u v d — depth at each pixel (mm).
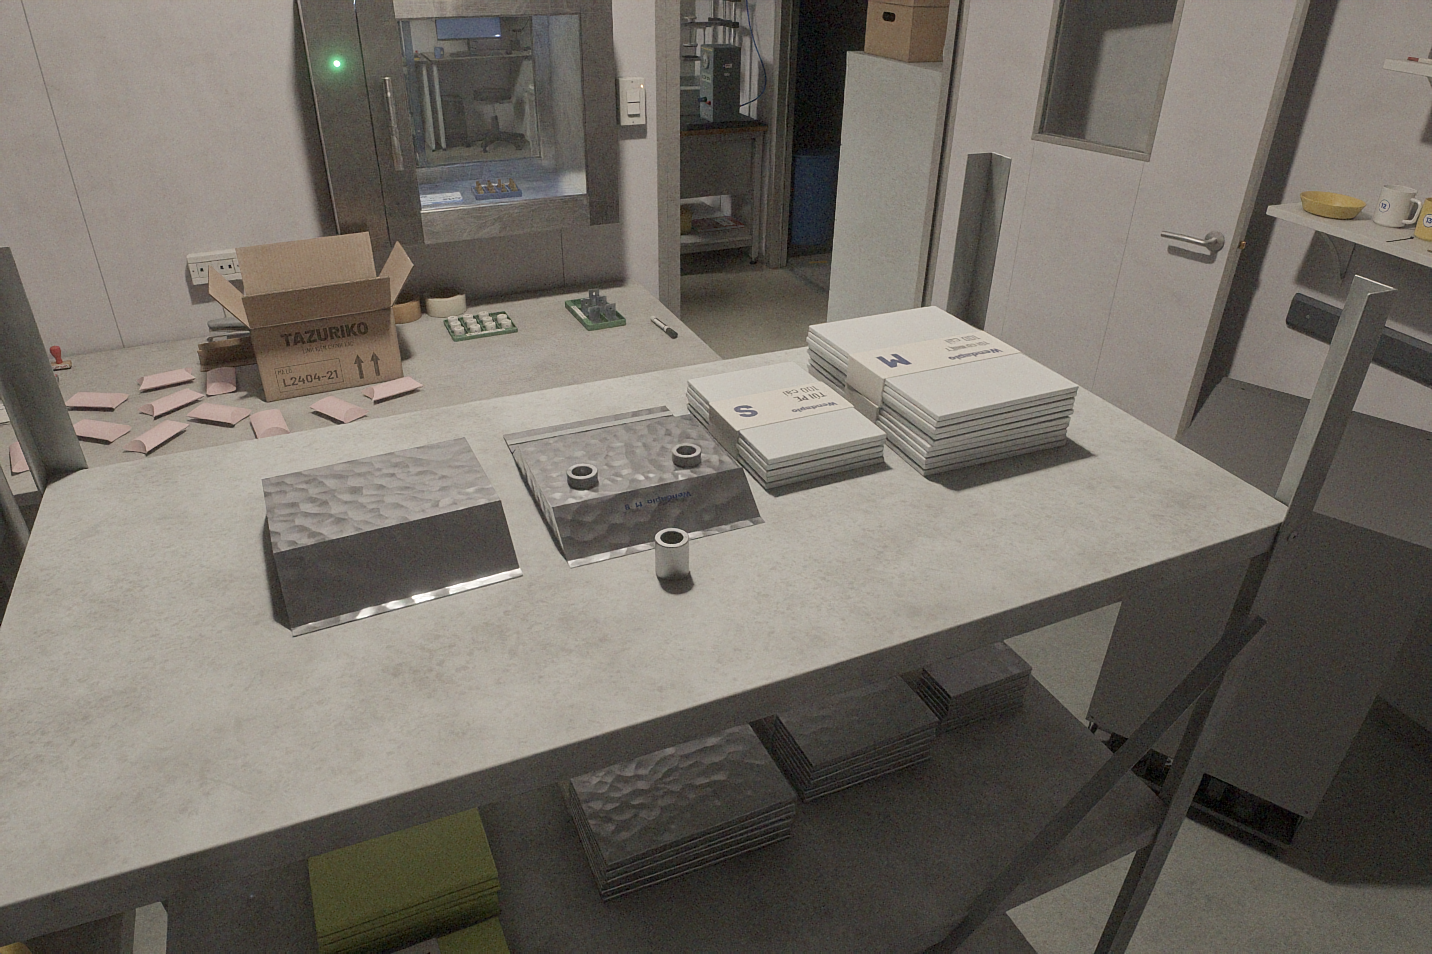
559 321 2455
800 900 877
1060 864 913
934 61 3240
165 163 2133
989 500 780
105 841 473
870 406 869
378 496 694
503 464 817
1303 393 2518
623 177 2608
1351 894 1903
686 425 833
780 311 4776
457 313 2479
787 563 699
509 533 689
